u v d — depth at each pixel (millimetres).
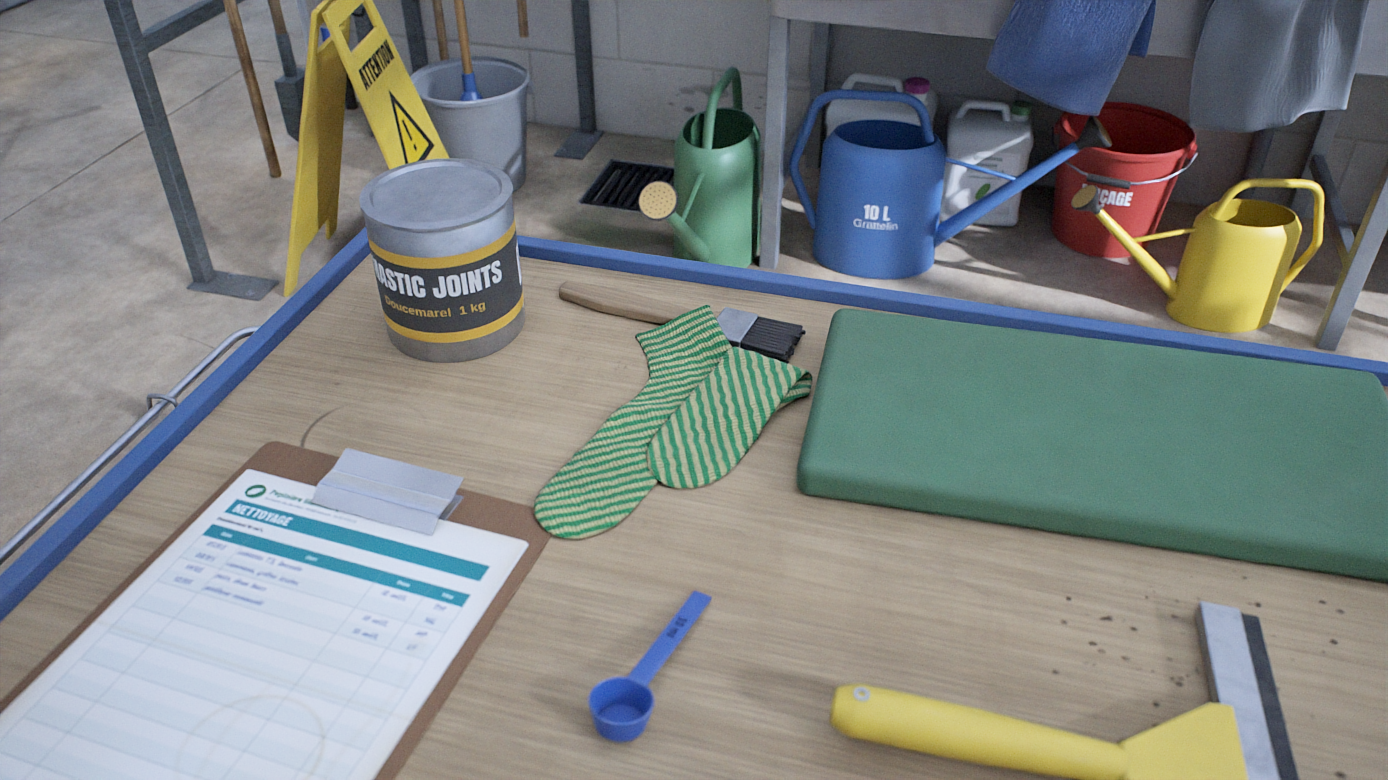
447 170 870
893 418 767
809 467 732
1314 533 681
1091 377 805
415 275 819
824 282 940
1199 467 728
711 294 947
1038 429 758
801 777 580
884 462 731
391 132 2244
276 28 2428
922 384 798
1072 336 848
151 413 852
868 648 647
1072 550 710
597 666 636
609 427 798
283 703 610
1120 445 745
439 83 2788
